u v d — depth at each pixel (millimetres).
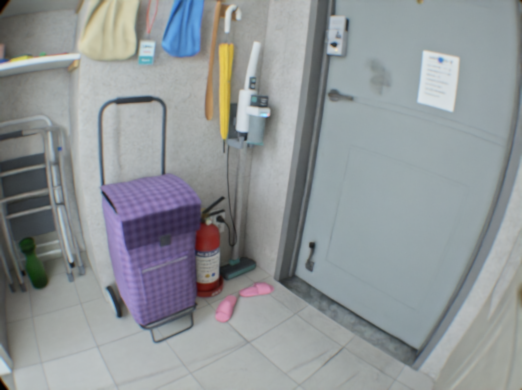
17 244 1147
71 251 1437
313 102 1219
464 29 696
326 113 1254
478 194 812
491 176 762
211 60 1104
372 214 1177
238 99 1328
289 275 1580
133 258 847
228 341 1110
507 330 347
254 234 1632
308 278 1526
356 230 1251
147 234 832
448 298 942
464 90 775
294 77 1214
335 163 1273
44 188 1102
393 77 977
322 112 1260
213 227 1307
